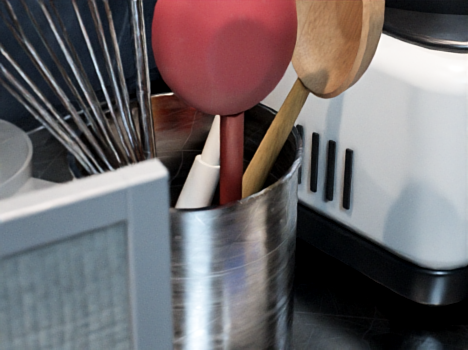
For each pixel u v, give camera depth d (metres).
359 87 0.580
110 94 0.725
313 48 0.442
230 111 0.406
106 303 0.214
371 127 0.585
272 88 0.407
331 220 0.642
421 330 0.616
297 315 0.623
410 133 0.566
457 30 0.570
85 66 0.720
